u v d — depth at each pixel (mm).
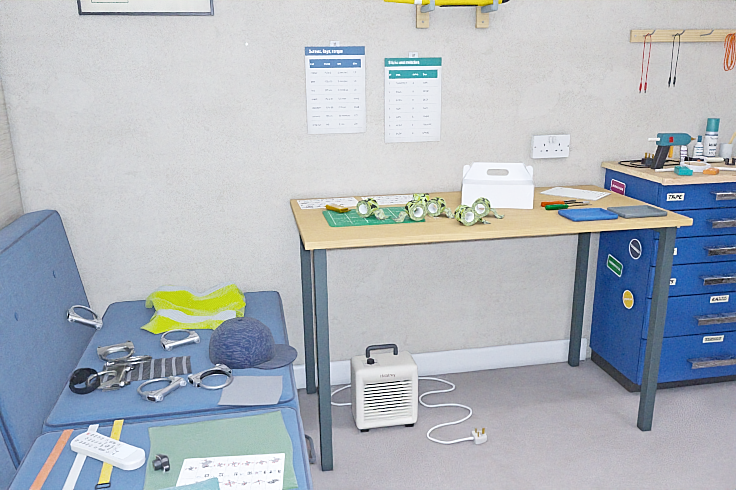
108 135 2145
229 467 1316
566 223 1925
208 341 1925
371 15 2198
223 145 2224
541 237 2552
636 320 2363
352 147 2311
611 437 2166
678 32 2411
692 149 2571
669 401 2390
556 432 2199
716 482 1928
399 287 2496
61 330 1927
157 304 2092
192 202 2258
